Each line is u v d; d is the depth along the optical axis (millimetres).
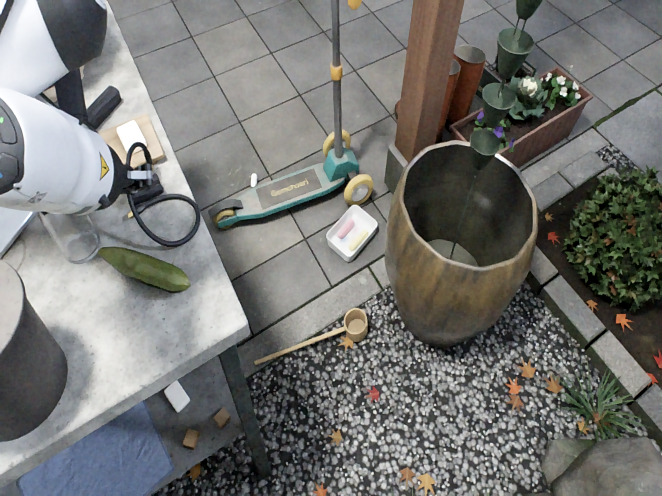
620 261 1356
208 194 1730
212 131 1899
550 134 1800
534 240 1137
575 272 1554
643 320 1470
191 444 1027
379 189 1759
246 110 1966
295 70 2109
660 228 1349
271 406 1341
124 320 683
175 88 2030
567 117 1792
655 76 2138
